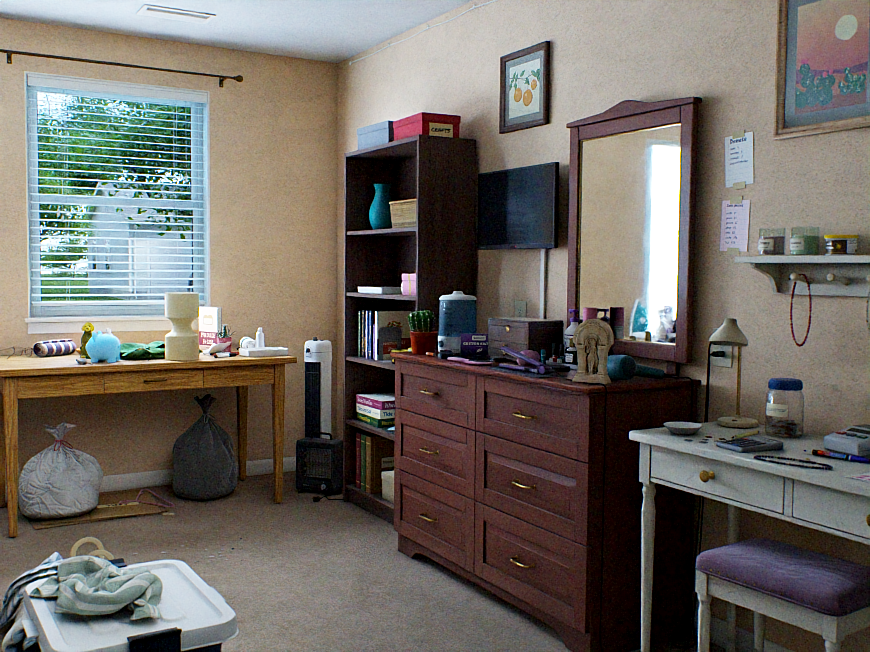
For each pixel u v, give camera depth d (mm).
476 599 3349
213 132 5090
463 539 3419
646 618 2652
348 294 4639
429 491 3625
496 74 4002
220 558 3791
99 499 4673
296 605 3272
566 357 3296
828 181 2581
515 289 3913
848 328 2536
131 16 4470
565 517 2892
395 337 4501
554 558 2938
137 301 4962
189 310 4386
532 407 3031
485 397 3271
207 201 5096
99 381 4192
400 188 4737
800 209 2663
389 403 4473
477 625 3104
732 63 2869
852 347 2527
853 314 2522
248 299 5246
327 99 5426
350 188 4642
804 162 2648
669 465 2546
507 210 3808
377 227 4585
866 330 2489
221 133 5114
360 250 4690
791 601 2165
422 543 3684
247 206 5213
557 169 3531
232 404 5232
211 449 4711
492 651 2894
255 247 5251
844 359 2549
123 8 4333
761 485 2273
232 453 4820
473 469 3339
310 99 5372
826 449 2392
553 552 2948
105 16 4475
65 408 4775
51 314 4795
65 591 2142
